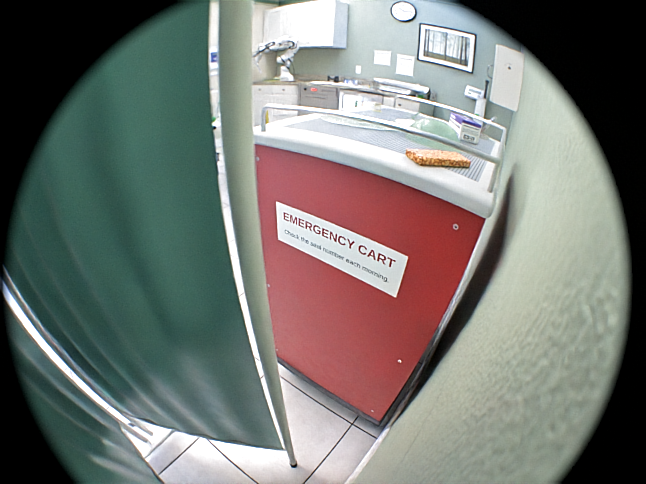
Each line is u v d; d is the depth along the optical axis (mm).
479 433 127
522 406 94
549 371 85
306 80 3269
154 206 200
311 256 628
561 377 71
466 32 1745
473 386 206
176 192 199
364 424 1039
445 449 169
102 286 262
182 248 236
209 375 385
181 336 318
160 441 850
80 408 434
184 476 814
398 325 580
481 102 2168
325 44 2570
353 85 2635
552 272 129
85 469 252
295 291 743
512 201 482
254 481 845
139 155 167
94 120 140
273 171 549
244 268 231
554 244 140
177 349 359
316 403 1107
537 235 196
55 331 380
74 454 249
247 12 98
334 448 964
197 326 308
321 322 750
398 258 487
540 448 58
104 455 380
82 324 331
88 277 253
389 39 2357
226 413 505
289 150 483
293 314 816
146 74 126
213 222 213
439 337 1189
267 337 300
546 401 74
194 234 229
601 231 70
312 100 2948
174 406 545
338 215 517
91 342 393
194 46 116
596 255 73
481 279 587
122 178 174
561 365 76
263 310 270
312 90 2854
